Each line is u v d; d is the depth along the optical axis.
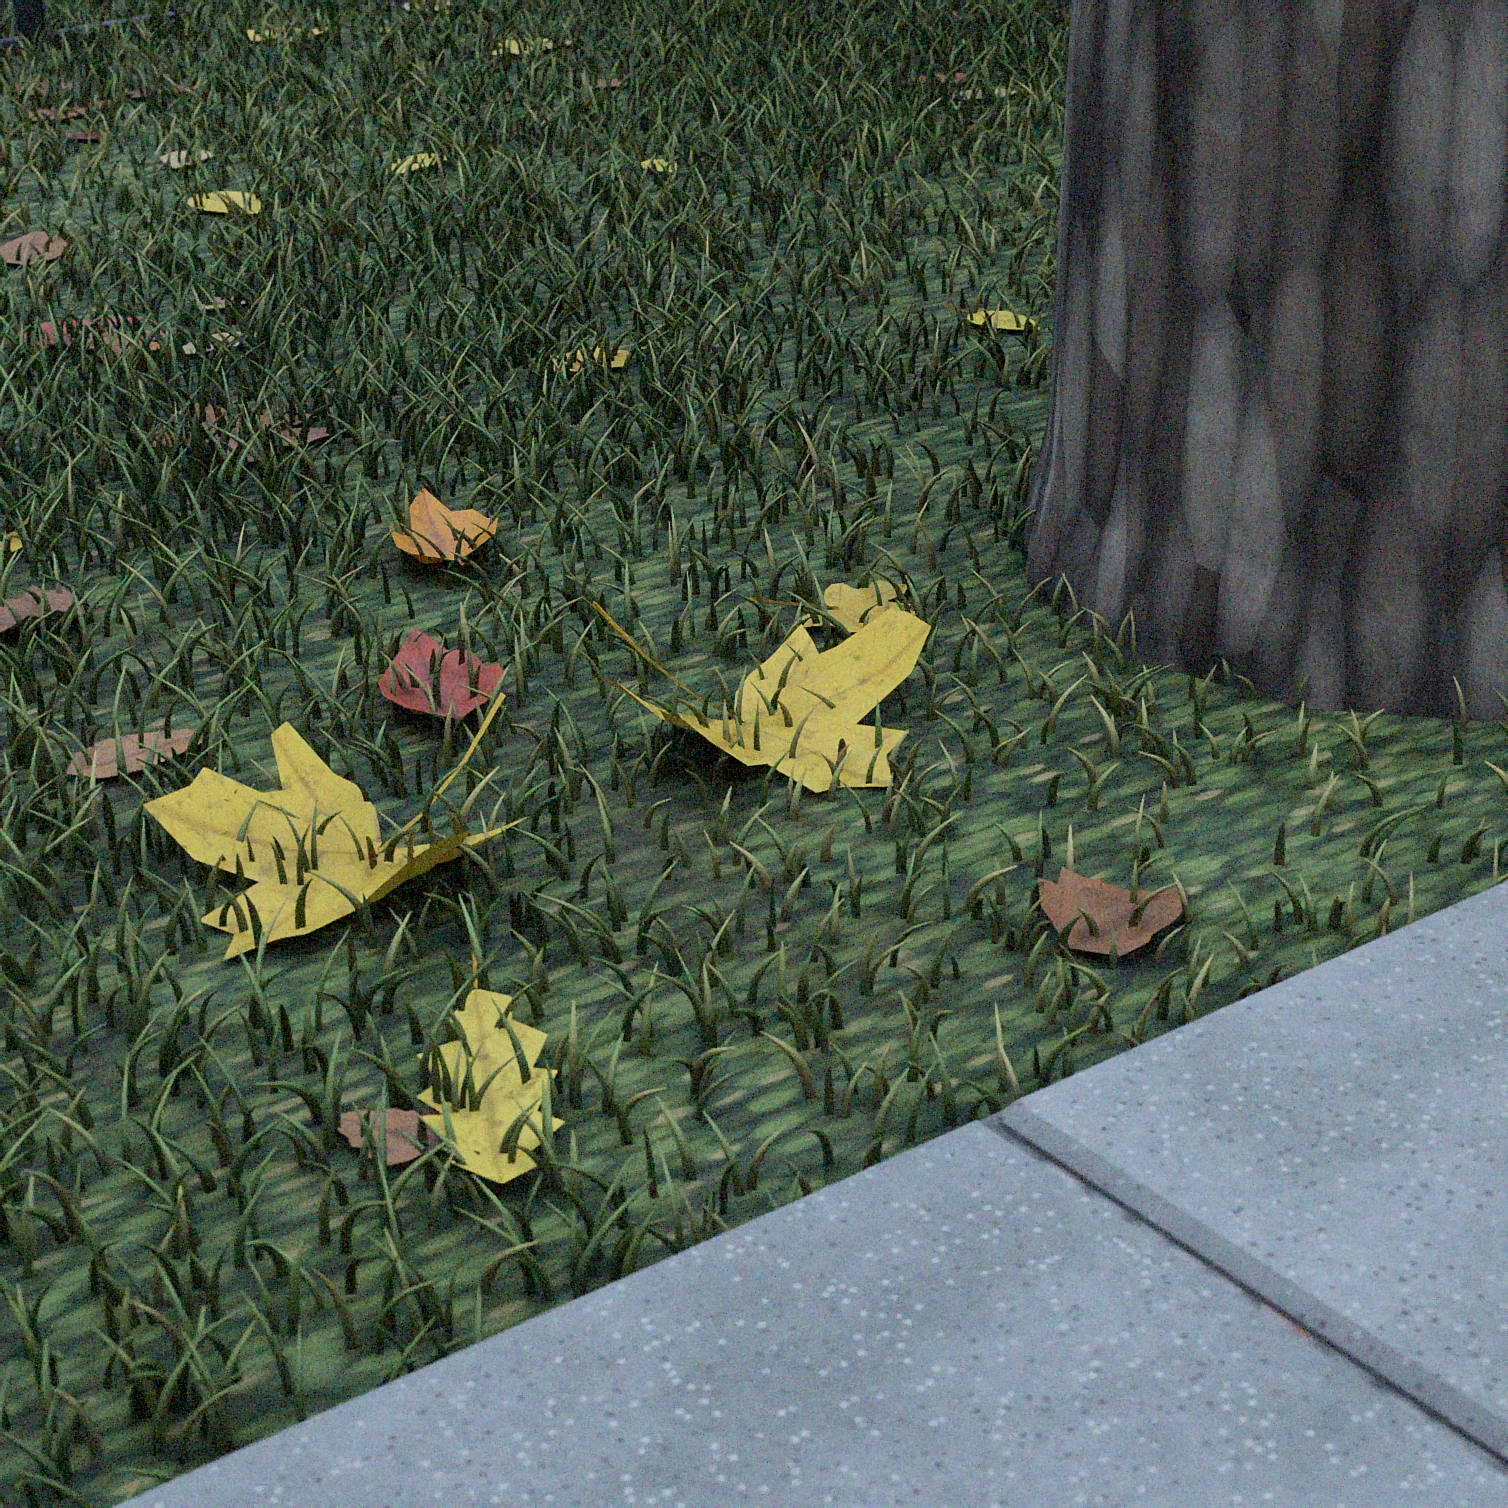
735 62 1.824
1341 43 0.834
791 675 0.930
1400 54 0.829
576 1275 0.633
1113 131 0.918
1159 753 0.875
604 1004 0.757
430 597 1.028
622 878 0.822
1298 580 0.902
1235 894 0.768
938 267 1.381
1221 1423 0.543
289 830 0.836
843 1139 0.692
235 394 1.259
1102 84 0.920
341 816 0.831
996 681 0.937
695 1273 0.595
